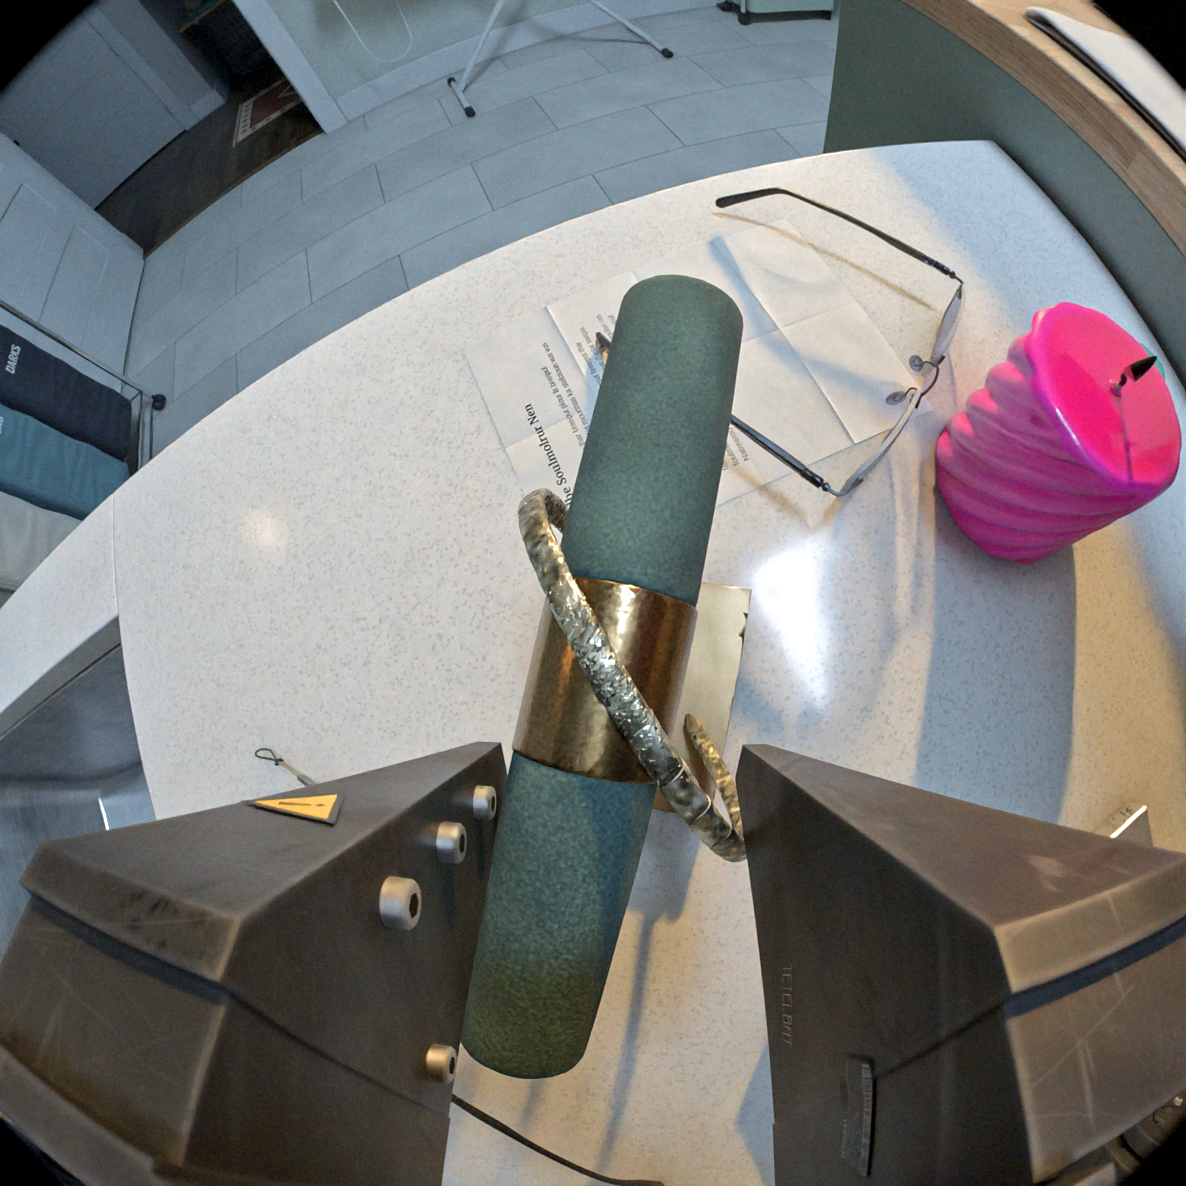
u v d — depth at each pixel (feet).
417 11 4.132
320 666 0.809
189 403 4.894
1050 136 0.616
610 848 0.325
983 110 0.737
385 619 0.801
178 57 5.061
